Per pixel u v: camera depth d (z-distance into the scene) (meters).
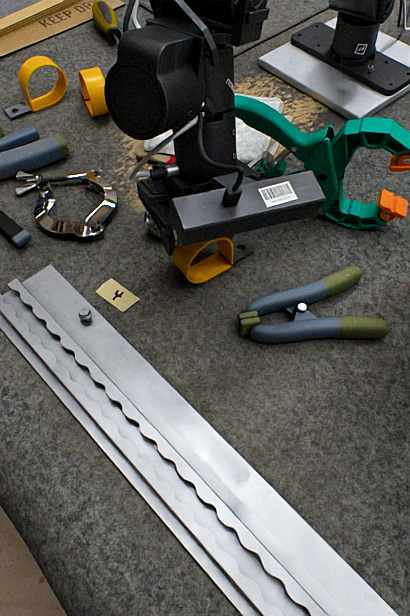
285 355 0.540
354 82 0.788
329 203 0.617
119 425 0.496
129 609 0.414
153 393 0.514
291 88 0.804
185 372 0.530
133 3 0.397
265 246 0.624
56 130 0.752
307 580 0.420
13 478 0.483
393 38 0.856
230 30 0.416
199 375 0.528
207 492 0.450
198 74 0.402
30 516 0.470
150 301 0.580
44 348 0.544
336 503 0.456
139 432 0.492
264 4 0.412
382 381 0.522
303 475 0.470
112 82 0.391
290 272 0.601
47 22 0.916
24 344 0.547
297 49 0.840
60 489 0.465
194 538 0.437
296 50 0.839
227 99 0.447
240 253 0.611
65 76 0.768
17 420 0.502
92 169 0.685
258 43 0.872
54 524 0.455
